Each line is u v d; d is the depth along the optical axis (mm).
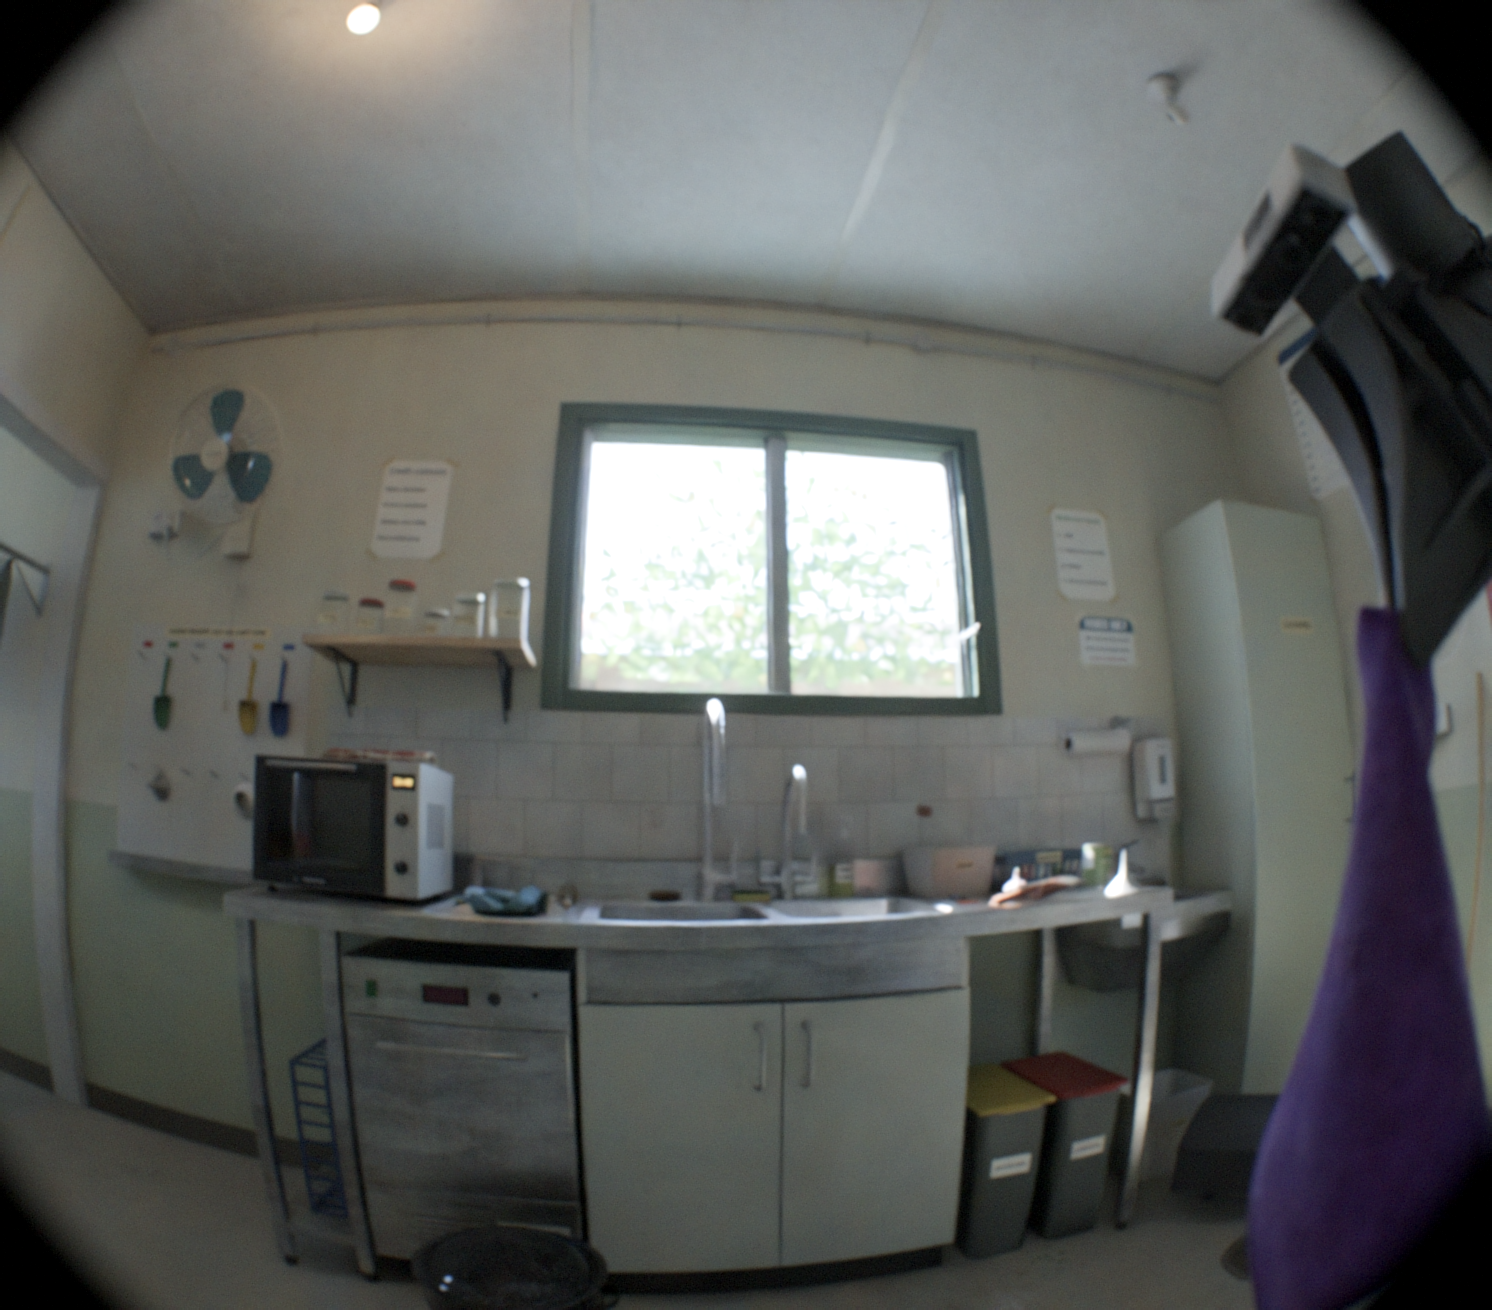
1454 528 183
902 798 2214
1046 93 1502
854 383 2473
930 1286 1366
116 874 1863
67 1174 1191
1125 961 1883
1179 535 2361
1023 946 2176
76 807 1879
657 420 2364
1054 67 1411
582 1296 1044
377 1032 1385
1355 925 162
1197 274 2101
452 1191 1329
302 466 2196
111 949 1809
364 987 1400
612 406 2341
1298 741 2011
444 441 2267
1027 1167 1518
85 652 1979
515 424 2305
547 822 2083
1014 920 1563
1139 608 2448
